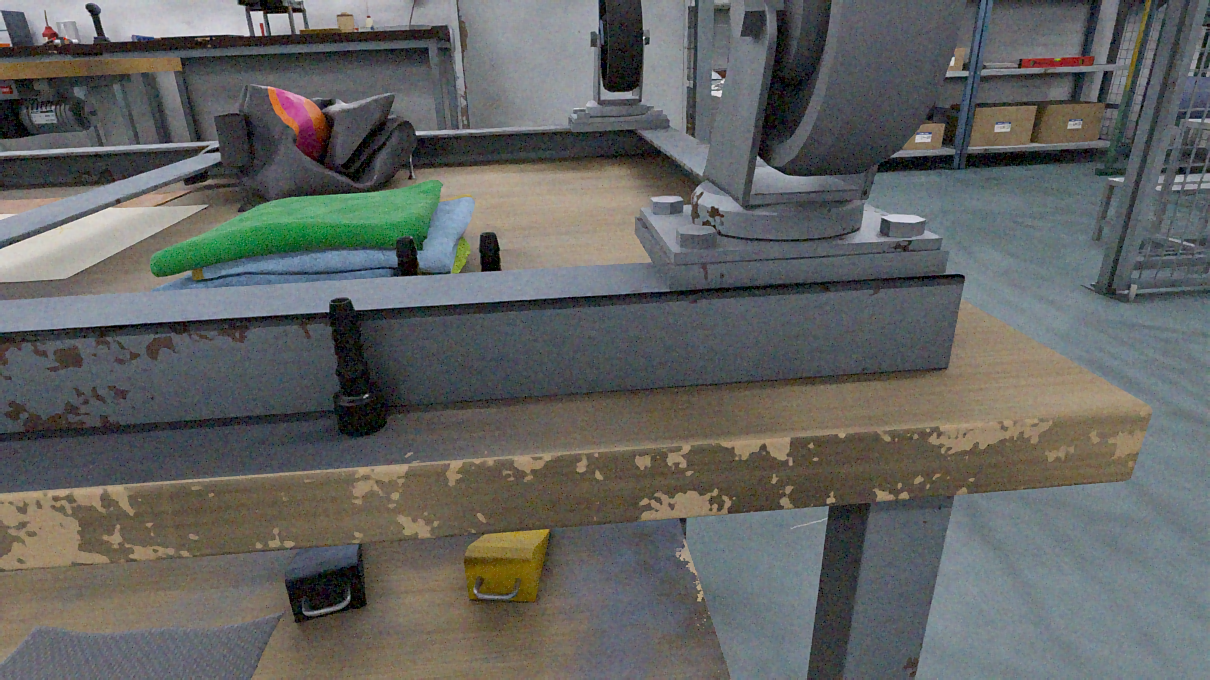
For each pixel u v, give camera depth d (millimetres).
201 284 312
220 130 578
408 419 237
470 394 246
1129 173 1972
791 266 242
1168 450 1310
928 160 4473
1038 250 2544
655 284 247
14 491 205
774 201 242
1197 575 1008
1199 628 918
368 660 658
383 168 635
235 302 245
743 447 219
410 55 4046
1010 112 4068
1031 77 4389
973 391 241
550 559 780
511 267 399
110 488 207
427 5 3951
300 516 215
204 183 722
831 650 363
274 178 582
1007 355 267
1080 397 234
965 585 1008
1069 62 3949
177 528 213
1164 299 2040
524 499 220
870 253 245
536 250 431
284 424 237
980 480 232
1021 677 860
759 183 259
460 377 243
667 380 250
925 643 914
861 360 253
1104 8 4258
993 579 1017
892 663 349
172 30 3893
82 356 228
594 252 422
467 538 819
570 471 217
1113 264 2055
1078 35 4310
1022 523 1131
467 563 706
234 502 211
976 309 312
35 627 710
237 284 312
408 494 215
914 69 177
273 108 602
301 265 312
